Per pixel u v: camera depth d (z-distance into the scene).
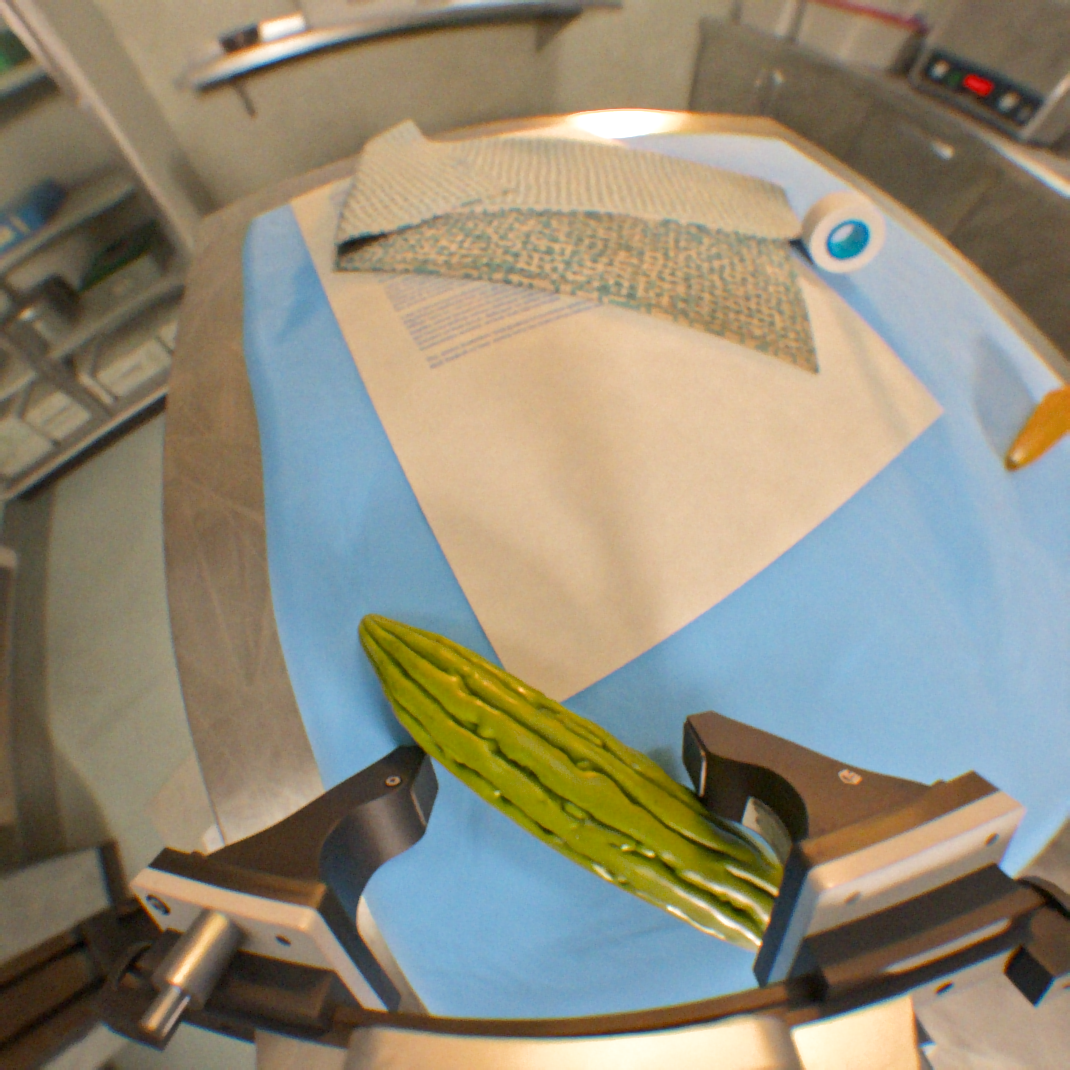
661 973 0.097
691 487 0.162
